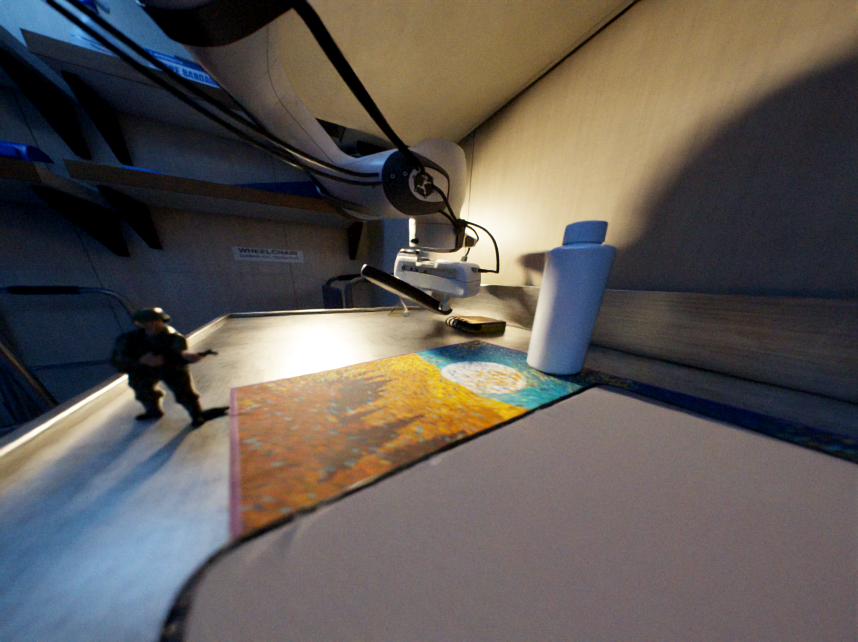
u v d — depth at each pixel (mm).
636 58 273
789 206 205
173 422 142
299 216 965
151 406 142
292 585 66
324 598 63
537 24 288
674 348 265
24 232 756
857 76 174
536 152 392
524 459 114
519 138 414
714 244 244
